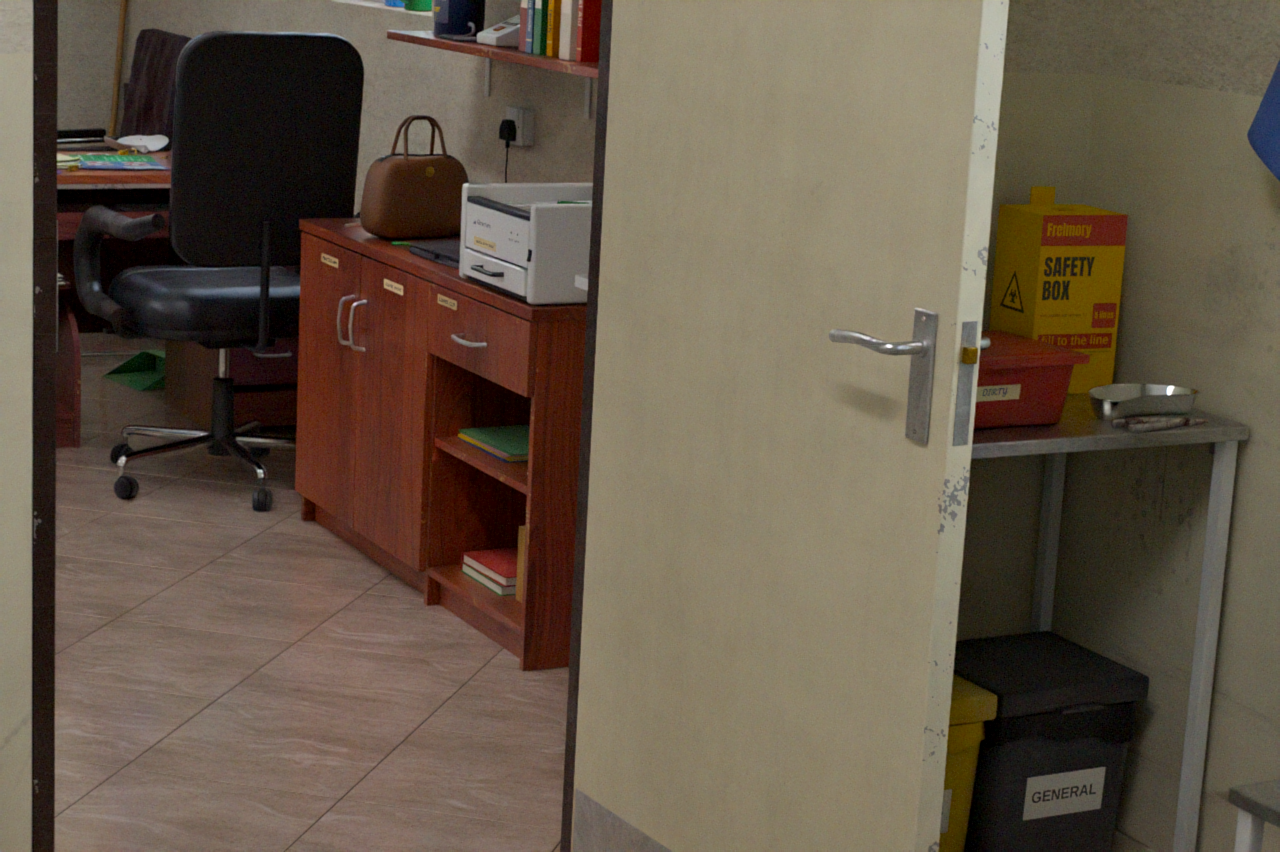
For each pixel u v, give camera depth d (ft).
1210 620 12.256
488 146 19.828
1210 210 12.320
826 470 10.353
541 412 16.080
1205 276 12.378
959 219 9.491
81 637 16.649
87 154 23.106
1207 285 12.368
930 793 9.977
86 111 28.268
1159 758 12.884
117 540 19.114
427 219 18.668
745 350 10.823
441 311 17.153
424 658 16.600
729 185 10.850
